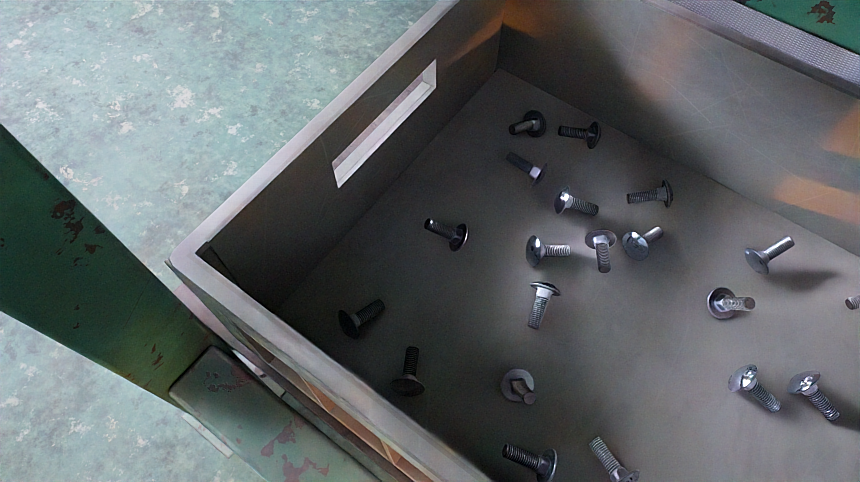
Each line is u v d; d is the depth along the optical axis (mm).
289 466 334
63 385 524
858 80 465
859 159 335
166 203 617
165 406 516
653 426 332
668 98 386
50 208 216
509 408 337
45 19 749
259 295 335
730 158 391
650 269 380
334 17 755
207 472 490
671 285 375
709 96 365
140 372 323
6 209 202
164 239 596
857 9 184
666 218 399
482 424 332
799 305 369
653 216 400
